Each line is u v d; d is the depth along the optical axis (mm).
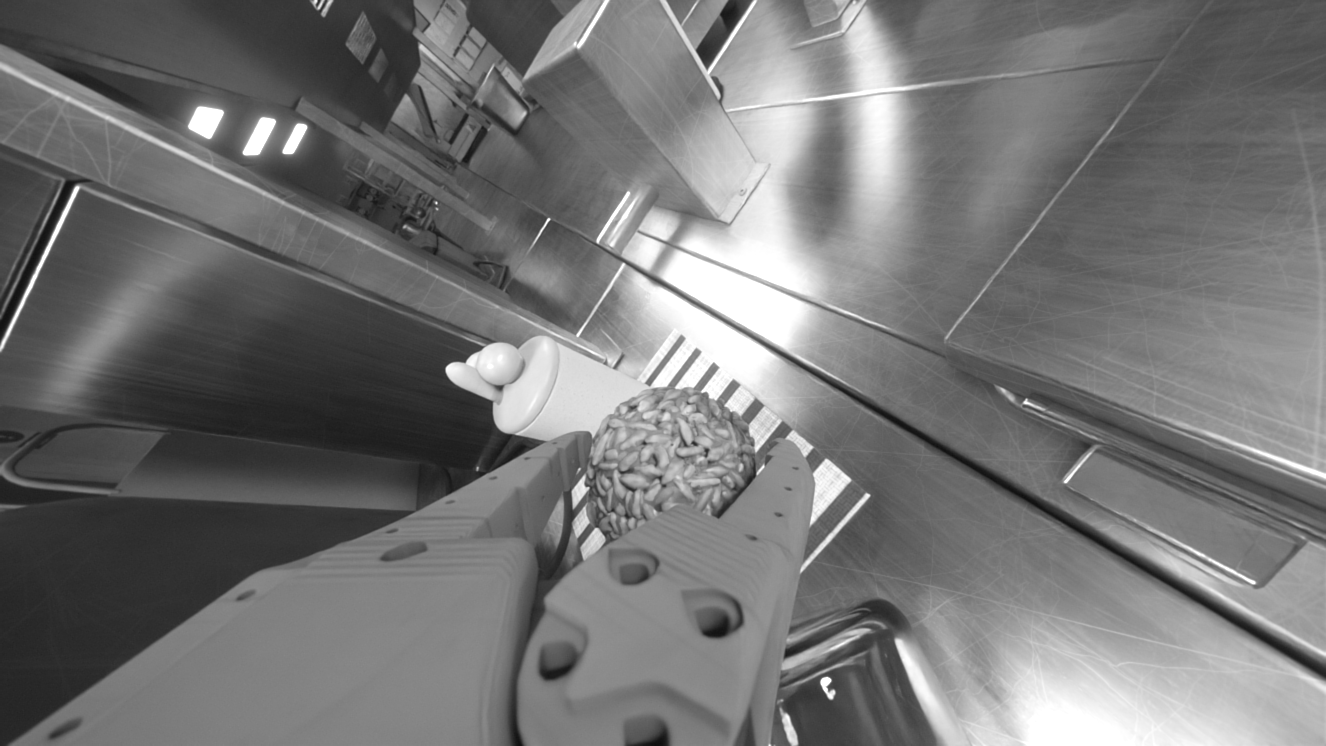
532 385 191
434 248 655
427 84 3592
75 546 136
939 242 176
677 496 80
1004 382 128
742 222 279
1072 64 167
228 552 161
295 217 179
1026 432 130
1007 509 126
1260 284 88
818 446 177
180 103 3075
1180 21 147
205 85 399
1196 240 98
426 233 715
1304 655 86
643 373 285
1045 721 105
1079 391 103
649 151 256
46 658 110
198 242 228
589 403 212
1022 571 118
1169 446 98
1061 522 118
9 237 192
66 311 213
